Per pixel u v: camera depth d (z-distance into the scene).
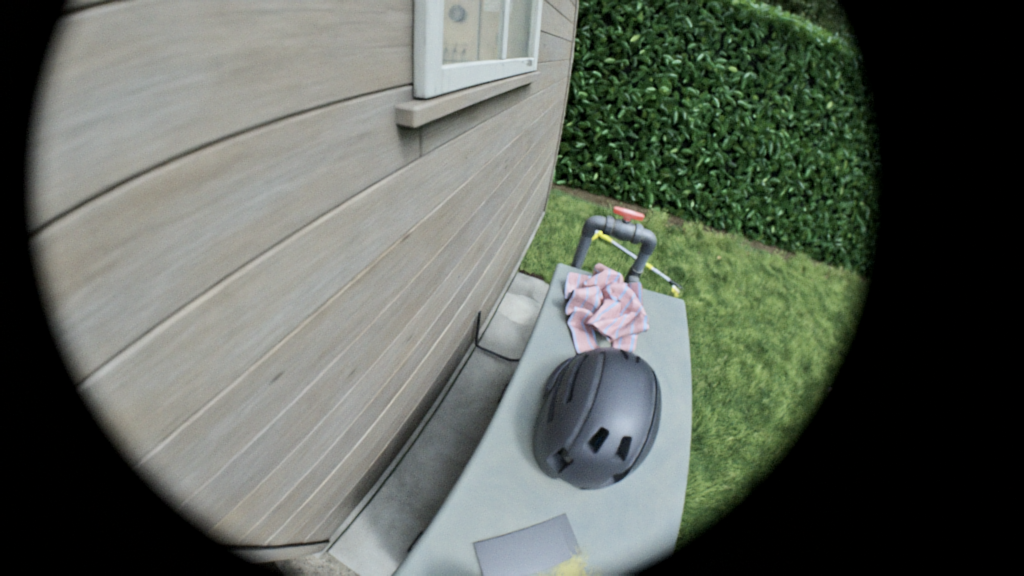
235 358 0.221
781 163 1.557
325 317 0.343
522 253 1.882
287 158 0.250
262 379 0.255
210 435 0.182
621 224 1.002
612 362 0.360
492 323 1.389
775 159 1.563
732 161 1.885
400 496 0.646
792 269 1.440
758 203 1.794
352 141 0.323
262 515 0.235
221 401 0.201
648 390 0.302
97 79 0.087
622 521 0.212
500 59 0.615
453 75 0.434
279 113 0.229
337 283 0.354
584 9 2.025
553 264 1.790
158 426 0.128
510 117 0.839
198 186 0.175
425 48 0.357
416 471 0.740
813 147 1.319
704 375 0.939
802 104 1.266
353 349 0.417
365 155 0.349
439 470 0.748
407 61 0.367
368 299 0.426
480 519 0.254
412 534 0.519
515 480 0.310
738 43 1.504
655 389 0.313
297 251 0.284
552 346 0.550
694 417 0.789
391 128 0.380
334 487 0.437
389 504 0.614
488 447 0.366
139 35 0.104
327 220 0.316
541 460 0.312
